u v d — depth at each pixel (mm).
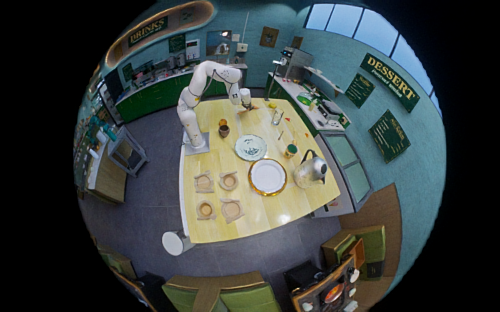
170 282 327
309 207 662
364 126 956
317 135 1138
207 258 879
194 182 595
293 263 1006
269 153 825
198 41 1165
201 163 679
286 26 1277
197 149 711
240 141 808
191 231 452
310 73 1542
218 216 540
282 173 736
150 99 1486
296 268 952
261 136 896
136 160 1029
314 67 1436
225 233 497
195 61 1680
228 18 908
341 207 861
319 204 684
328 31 713
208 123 868
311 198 699
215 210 554
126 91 952
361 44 398
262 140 841
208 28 1011
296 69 1544
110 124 1214
